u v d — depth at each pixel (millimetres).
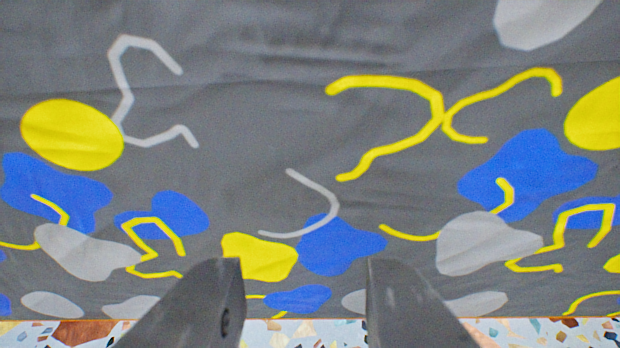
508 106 224
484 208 284
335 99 225
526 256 324
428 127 236
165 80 220
